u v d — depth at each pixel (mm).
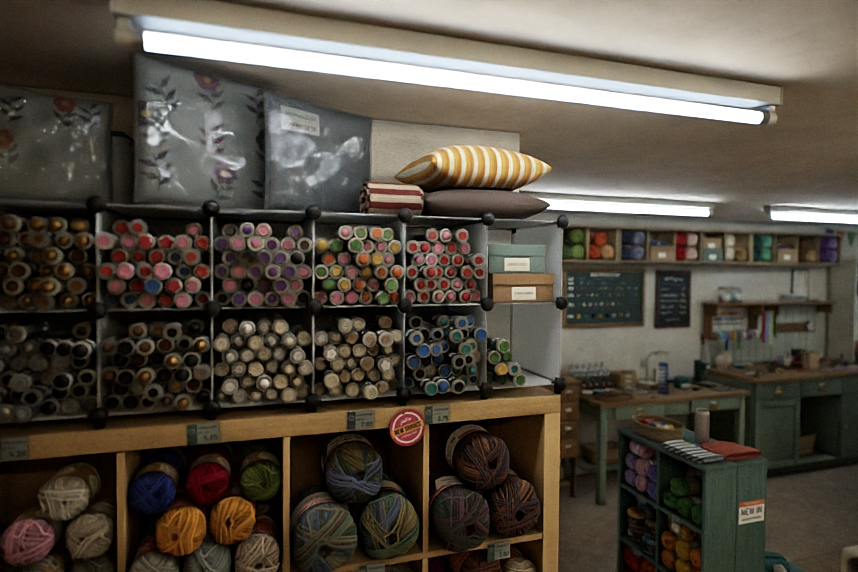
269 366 1300
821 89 1425
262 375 1267
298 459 1684
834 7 979
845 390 5009
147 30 1096
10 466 1447
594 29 1077
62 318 1404
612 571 3306
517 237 1771
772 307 5384
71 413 1167
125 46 942
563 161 2415
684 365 5180
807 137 1944
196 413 1307
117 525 1188
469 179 1429
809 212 4124
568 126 1817
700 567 2447
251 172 1357
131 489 1211
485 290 1457
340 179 1431
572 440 4314
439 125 1816
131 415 1286
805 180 2883
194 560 1228
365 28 1054
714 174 2720
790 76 1331
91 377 1162
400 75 1096
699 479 2604
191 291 1222
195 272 1226
